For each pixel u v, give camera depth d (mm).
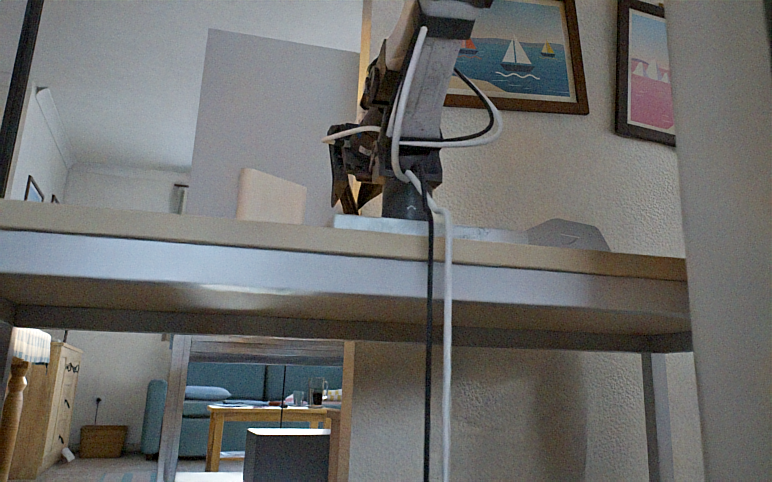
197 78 4792
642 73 2016
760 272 504
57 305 1296
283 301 1162
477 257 781
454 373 1617
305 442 2387
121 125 5693
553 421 1662
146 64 4600
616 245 1848
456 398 1603
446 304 722
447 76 852
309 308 1255
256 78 2299
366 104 1022
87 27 4138
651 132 1957
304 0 3800
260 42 2337
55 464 5145
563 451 1650
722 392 525
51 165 5867
